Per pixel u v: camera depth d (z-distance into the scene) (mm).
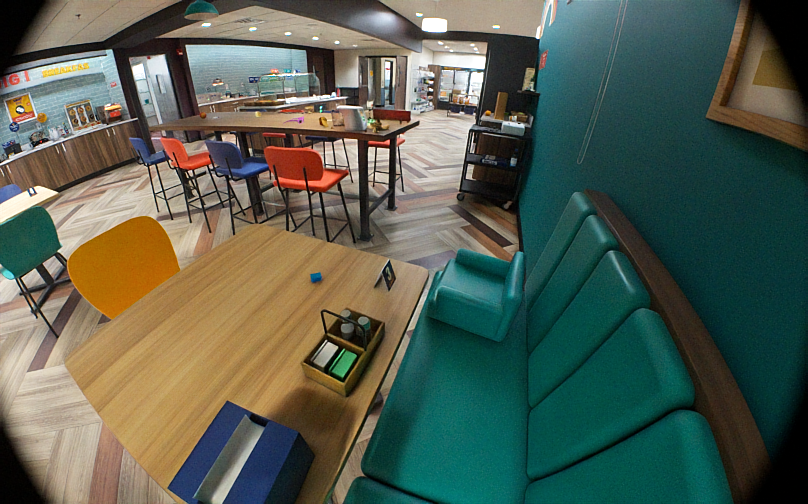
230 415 326
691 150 445
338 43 7929
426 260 2100
